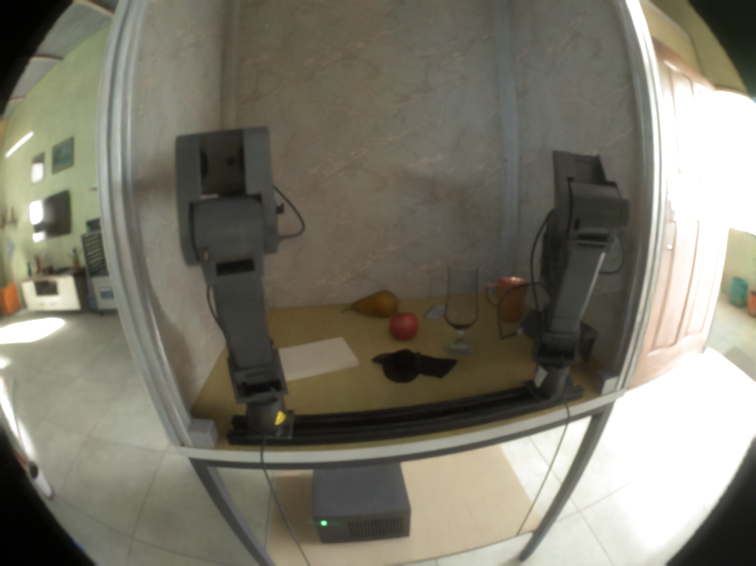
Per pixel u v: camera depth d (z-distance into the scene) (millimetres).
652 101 371
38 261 2806
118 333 2496
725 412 1024
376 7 794
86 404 1476
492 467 1028
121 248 347
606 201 310
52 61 1914
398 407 541
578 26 521
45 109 2296
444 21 827
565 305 440
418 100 896
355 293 1039
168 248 530
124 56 273
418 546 746
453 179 975
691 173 1237
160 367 402
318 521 715
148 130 434
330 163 921
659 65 1035
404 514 740
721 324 1995
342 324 903
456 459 1090
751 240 2042
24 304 2963
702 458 840
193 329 614
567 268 389
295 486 981
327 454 471
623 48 417
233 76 775
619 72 456
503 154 957
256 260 290
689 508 596
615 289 583
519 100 871
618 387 525
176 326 540
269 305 1017
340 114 884
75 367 1847
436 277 1056
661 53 1014
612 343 591
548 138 767
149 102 421
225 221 260
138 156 413
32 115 2221
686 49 1130
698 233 1352
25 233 2719
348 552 730
